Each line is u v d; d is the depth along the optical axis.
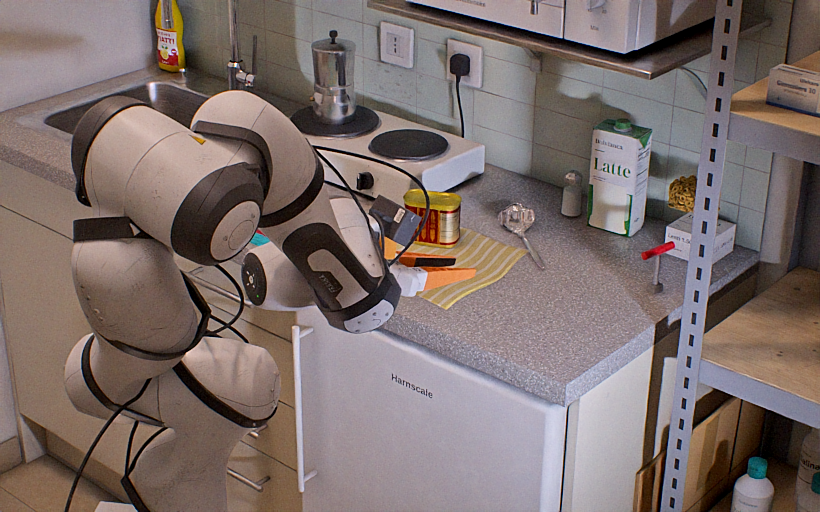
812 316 2.196
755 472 2.186
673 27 2.092
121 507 1.933
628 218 2.437
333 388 2.373
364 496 2.417
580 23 2.041
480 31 2.164
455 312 2.199
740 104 1.927
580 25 2.042
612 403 2.137
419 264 1.958
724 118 1.906
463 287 2.274
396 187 2.538
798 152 1.850
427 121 2.833
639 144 2.380
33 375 3.176
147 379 1.532
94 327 1.420
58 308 2.995
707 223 1.984
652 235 2.462
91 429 3.078
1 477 3.305
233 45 3.048
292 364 2.495
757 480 2.194
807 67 2.077
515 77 2.639
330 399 2.389
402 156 2.582
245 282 1.750
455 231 2.397
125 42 3.226
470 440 2.182
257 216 1.346
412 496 2.327
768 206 2.370
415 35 2.776
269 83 3.124
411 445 2.284
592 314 2.195
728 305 2.371
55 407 3.157
